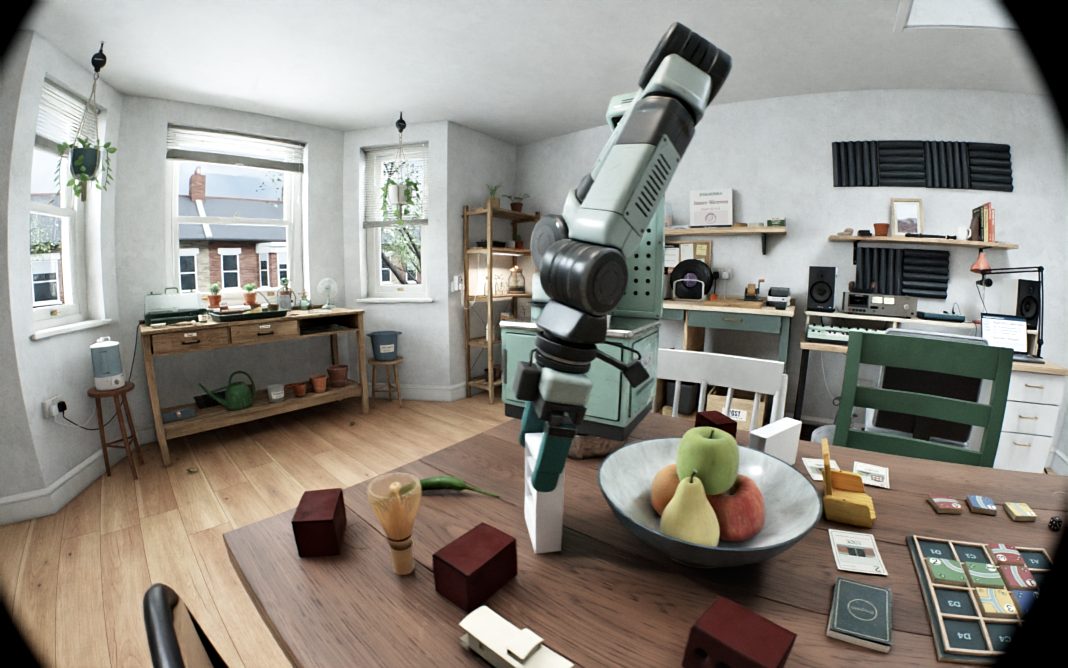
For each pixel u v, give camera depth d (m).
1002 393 0.554
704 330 2.783
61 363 1.436
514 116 3.011
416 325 3.320
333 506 0.443
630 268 0.790
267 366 2.856
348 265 3.311
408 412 3.077
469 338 3.422
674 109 0.383
